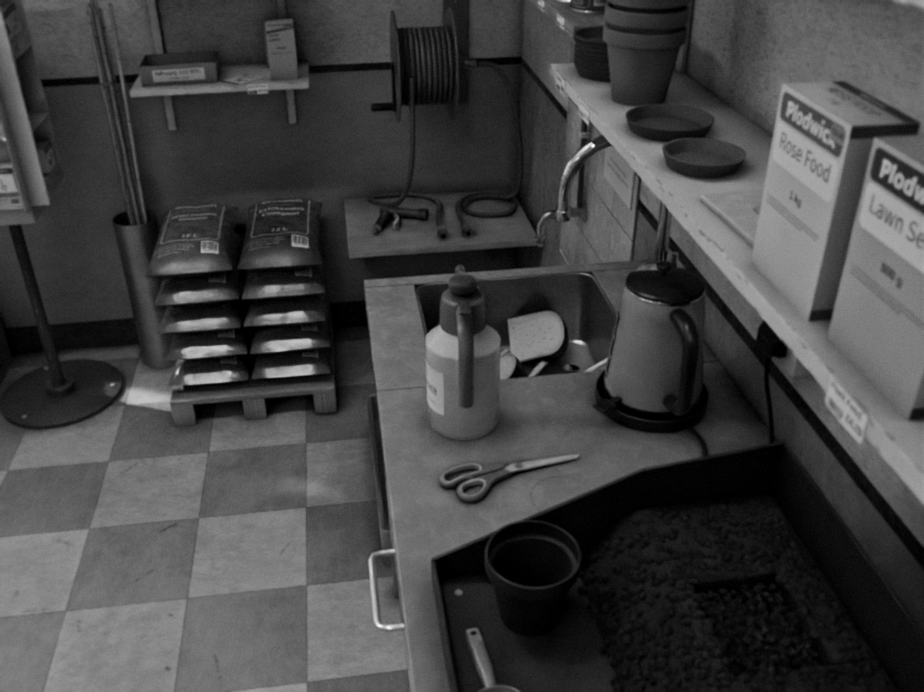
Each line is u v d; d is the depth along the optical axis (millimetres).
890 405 726
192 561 2365
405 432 1392
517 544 1075
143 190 3014
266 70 2779
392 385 1503
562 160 2543
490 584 1115
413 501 1256
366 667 2075
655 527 1078
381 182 3127
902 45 989
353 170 3090
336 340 3324
